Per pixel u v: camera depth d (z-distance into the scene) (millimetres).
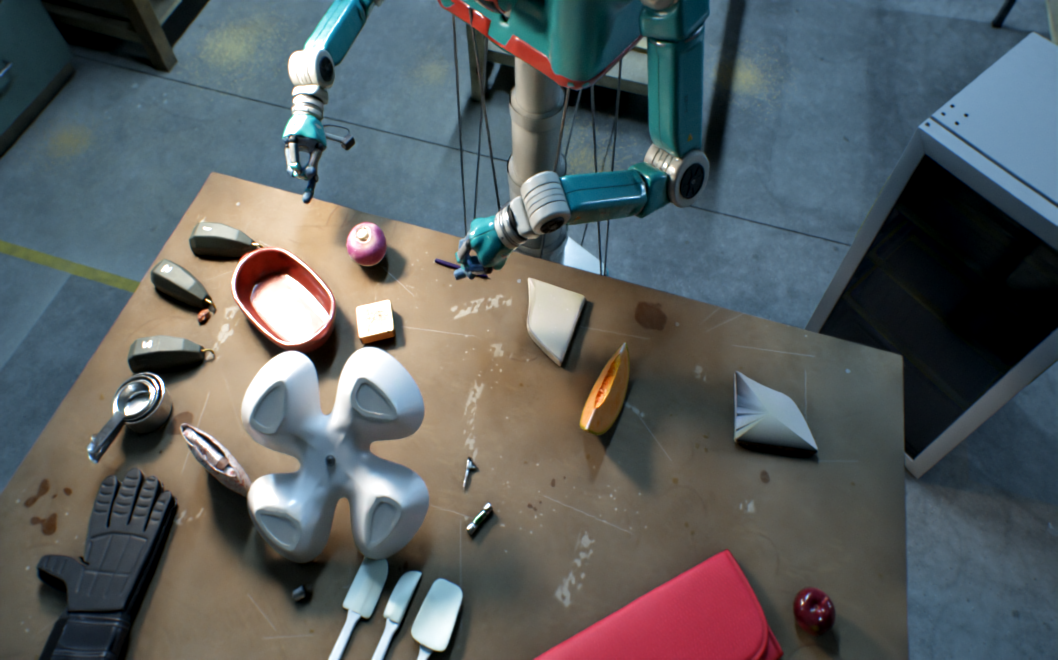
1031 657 1743
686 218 2458
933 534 1894
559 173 1589
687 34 1021
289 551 1027
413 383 1048
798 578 1057
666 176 1157
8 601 1052
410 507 1030
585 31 1081
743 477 1138
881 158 2594
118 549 1053
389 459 1159
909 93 2769
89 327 2253
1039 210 1342
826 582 1054
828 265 2350
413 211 2486
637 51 2634
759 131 2671
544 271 1350
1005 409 2079
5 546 1093
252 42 2966
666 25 1020
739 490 1127
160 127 2712
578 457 1158
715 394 1214
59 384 2149
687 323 1287
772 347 1260
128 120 2733
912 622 1783
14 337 2236
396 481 1037
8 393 2136
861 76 2822
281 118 2731
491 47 2653
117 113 2753
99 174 2590
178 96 2800
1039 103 1488
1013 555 1866
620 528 1098
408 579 1052
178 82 2842
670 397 1212
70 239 2436
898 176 1554
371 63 2890
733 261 2362
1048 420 2060
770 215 2462
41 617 1040
